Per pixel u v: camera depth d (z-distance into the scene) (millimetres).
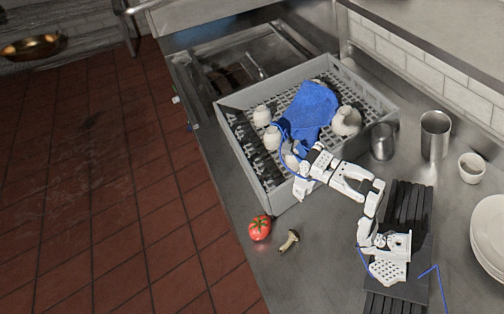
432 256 811
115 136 2268
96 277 1506
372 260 764
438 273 733
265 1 1235
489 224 840
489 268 758
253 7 1210
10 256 1587
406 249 723
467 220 891
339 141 1140
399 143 1130
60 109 2517
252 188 981
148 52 3245
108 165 2054
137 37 3518
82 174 1997
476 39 688
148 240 1650
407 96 1318
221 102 1198
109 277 1505
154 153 2135
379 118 1223
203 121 1263
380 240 734
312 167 679
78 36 3157
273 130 1103
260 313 1383
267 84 1309
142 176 1982
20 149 2173
